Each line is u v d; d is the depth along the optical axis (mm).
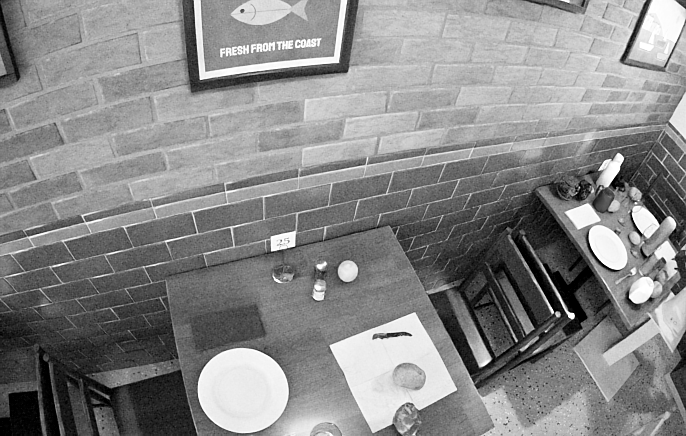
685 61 1331
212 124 826
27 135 626
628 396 1679
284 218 1171
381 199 1275
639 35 1045
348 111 941
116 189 848
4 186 676
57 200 789
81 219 863
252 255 1257
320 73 803
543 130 1317
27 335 1127
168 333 1472
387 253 1321
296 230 1242
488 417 963
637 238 1471
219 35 661
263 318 1117
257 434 888
